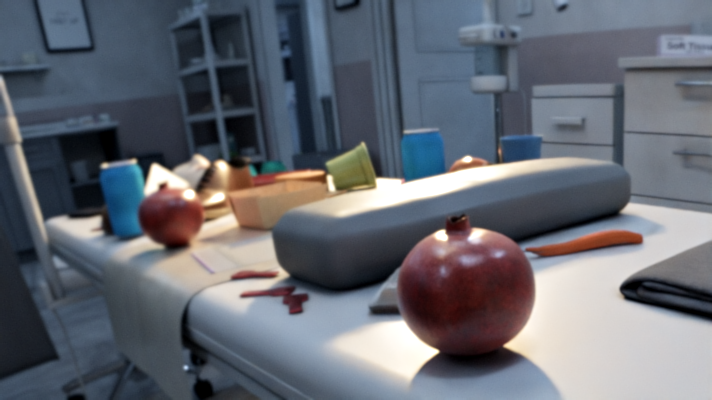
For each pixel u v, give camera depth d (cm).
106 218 95.3
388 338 46.5
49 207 382.5
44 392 185.7
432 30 349.8
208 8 397.3
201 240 85.3
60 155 378.6
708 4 208.8
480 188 67.3
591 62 250.5
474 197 66.3
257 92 442.6
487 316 38.4
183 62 463.6
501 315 38.8
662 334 45.8
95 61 413.6
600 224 81.8
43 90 393.6
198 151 476.3
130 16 421.0
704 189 188.1
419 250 39.3
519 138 96.3
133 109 446.5
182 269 69.6
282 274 65.0
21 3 365.7
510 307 39.0
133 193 89.4
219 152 475.1
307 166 372.4
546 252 66.4
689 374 39.5
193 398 178.1
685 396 36.8
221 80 476.9
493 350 42.1
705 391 37.3
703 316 49.1
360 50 345.1
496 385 38.8
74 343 227.4
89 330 241.0
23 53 368.7
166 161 480.5
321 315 52.0
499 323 39.0
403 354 43.6
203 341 60.2
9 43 368.2
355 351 44.4
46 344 163.7
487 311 38.2
